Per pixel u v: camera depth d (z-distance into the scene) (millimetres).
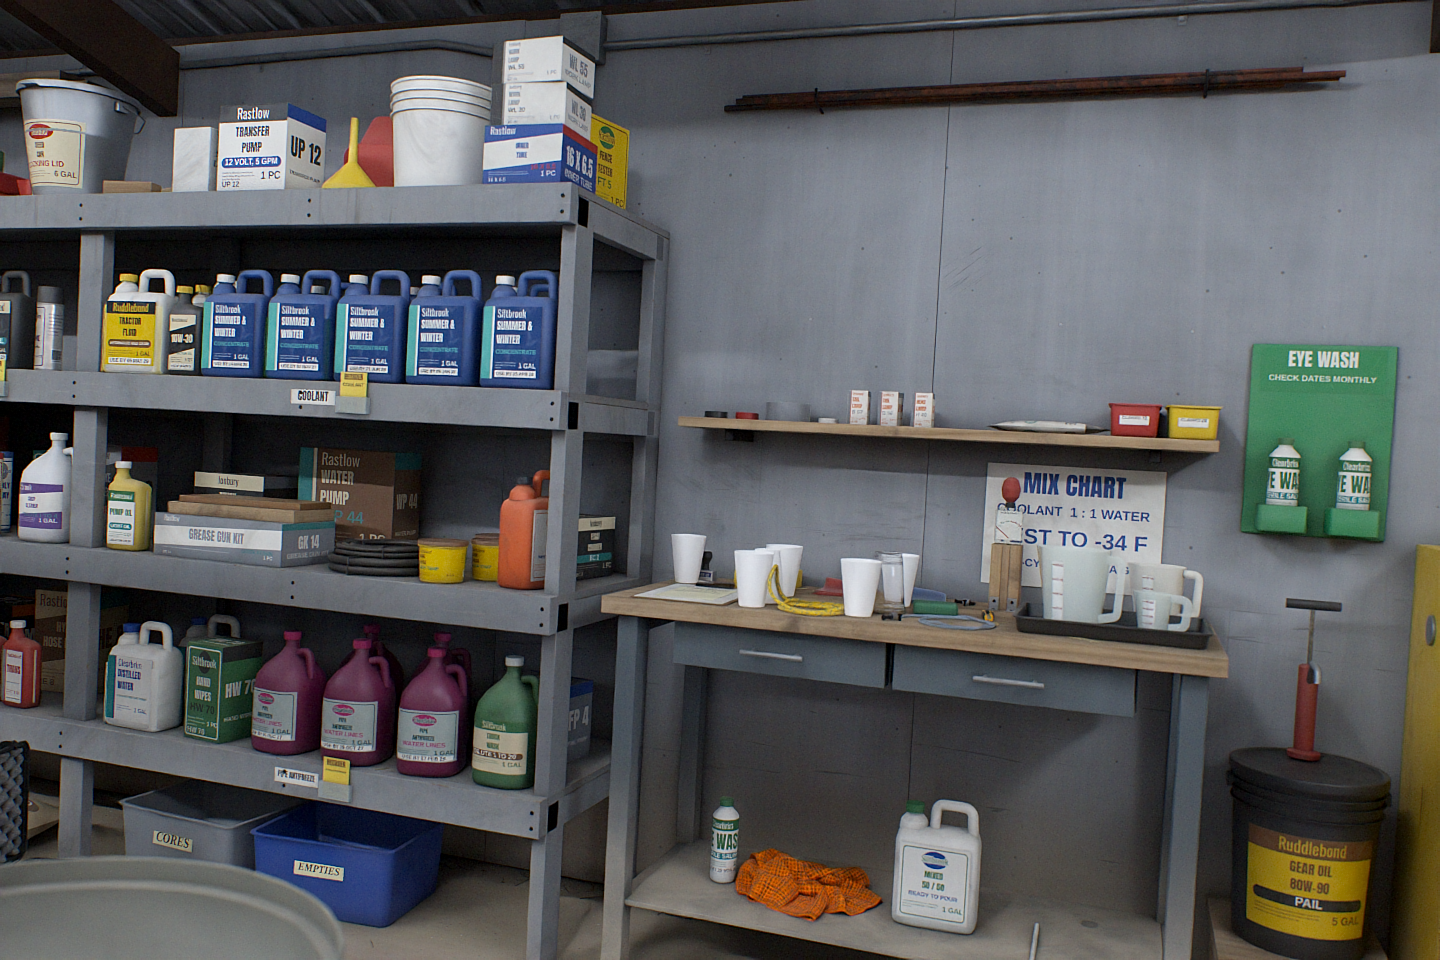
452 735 2844
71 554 3150
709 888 2815
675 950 2928
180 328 3074
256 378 2999
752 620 2569
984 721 2966
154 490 3538
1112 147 2853
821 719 3103
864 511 3060
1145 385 2834
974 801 2976
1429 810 2396
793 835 3131
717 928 3076
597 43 3236
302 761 2919
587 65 2801
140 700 3112
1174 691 2741
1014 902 2832
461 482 3448
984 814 2968
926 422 2861
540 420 2691
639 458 3163
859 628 2492
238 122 2990
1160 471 2825
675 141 3220
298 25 3687
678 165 3218
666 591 2784
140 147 3824
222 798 3457
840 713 3086
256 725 2981
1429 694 2454
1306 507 2631
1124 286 2847
